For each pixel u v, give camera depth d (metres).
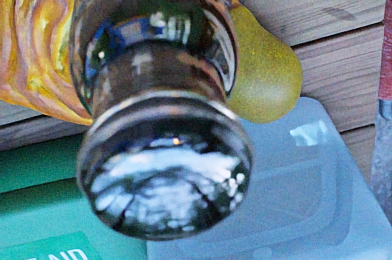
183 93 0.118
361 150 0.524
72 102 0.352
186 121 0.110
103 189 0.113
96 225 0.403
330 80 0.438
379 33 0.405
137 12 0.141
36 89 0.345
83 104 0.162
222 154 0.112
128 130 0.110
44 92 0.351
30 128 0.430
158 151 0.107
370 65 0.431
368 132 0.502
